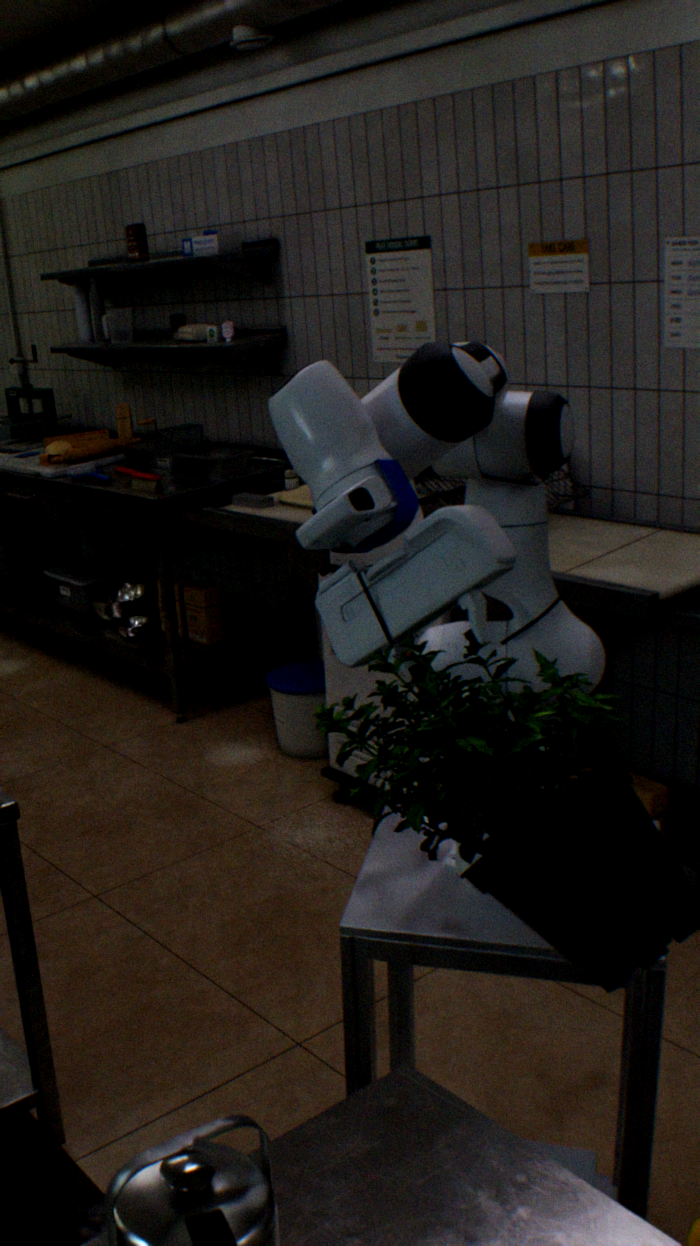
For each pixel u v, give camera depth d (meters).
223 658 4.686
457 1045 2.611
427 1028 2.686
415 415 1.114
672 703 3.427
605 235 3.225
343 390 1.119
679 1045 2.478
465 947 1.579
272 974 2.988
